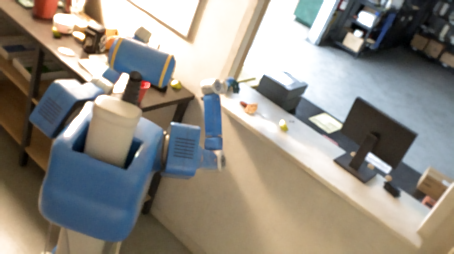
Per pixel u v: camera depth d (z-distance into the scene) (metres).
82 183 1.304
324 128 2.518
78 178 1.297
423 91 7.462
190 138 1.494
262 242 2.305
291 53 6.625
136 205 1.355
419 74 8.377
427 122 6.173
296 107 2.633
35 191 2.603
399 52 9.392
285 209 2.172
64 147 1.273
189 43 2.313
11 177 2.627
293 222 2.160
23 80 2.593
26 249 2.253
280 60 6.174
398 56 9.032
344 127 2.060
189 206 2.577
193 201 2.548
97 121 1.267
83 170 1.282
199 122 2.389
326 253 2.085
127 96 1.418
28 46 2.847
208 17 2.203
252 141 2.204
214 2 2.161
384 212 1.835
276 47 6.614
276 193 2.184
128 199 1.320
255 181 2.247
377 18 7.237
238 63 2.202
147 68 1.375
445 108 7.079
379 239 1.908
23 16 2.429
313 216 2.084
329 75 6.380
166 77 1.390
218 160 1.813
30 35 2.303
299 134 2.164
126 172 1.284
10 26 2.984
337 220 2.012
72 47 2.321
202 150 1.638
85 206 1.328
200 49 2.277
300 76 5.909
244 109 2.183
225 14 2.138
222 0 2.131
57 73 2.718
